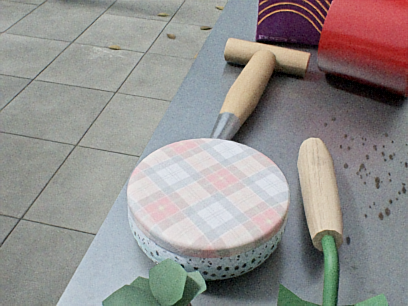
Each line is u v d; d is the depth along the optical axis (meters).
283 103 0.547
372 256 0.378
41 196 1.657
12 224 1.553
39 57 2.429
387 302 0.320
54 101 2.120
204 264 0.329
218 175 0.372
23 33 2.638
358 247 0.385
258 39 0.663
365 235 0.395
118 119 2.027
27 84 2.227
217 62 0.619
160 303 0.265
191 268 0.333
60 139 1.909
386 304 0.320
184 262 0.331
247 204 0.349
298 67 0.580
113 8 2.940
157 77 2.307
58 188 1.690
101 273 0.358
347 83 0.586
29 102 2.108
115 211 0.408
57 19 2.792
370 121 0.524
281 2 0.628
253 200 0.352
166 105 2.121
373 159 0.473
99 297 0.342
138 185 0.362
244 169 0.379
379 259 0.376
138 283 0.273
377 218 0.410
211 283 0.354
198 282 0.267
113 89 2.212
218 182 0.366
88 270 0.360
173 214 0.339
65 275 1.405
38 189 1.684
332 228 0.349
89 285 0.350
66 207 1.619
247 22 0.718
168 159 0.386
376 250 0.383
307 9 0.626
